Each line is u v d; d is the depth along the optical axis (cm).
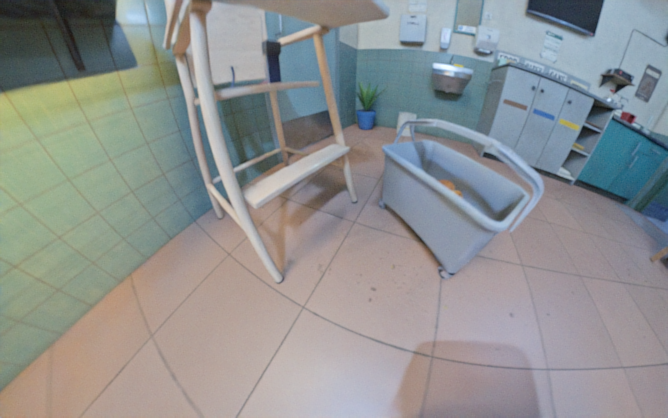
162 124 38.5
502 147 32.8
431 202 45.1
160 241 43.7
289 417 17.0
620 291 27.7
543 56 98.2
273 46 29.9
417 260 56.1
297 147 130.2
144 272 33.0
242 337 29.5
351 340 34.0
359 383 25.2
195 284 37.4
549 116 98.4
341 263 54.2
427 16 124.1
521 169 29.7
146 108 30.9
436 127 193.7
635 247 42.7
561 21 66.8
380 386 24.7
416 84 173.4
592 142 89.4
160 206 43.4
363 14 29.6
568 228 65.8
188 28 16.6
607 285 32.4
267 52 29.5
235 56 41.4
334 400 21.5
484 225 29.6
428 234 49.8
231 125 70.9
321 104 143.9
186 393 13.6
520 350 26.5
